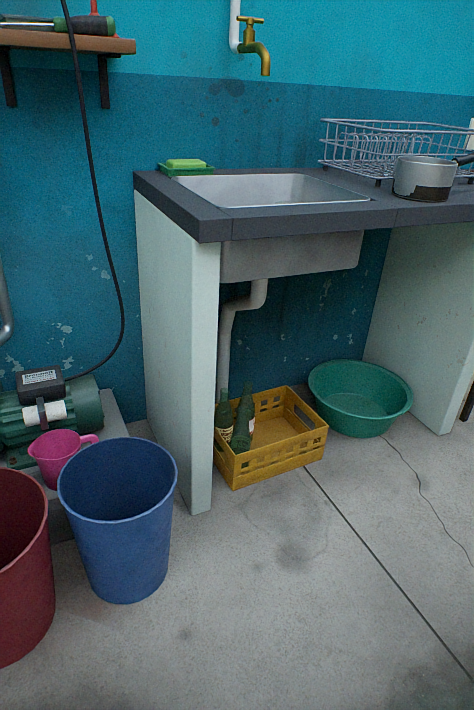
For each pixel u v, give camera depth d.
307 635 0.928
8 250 1.066
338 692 0.842
